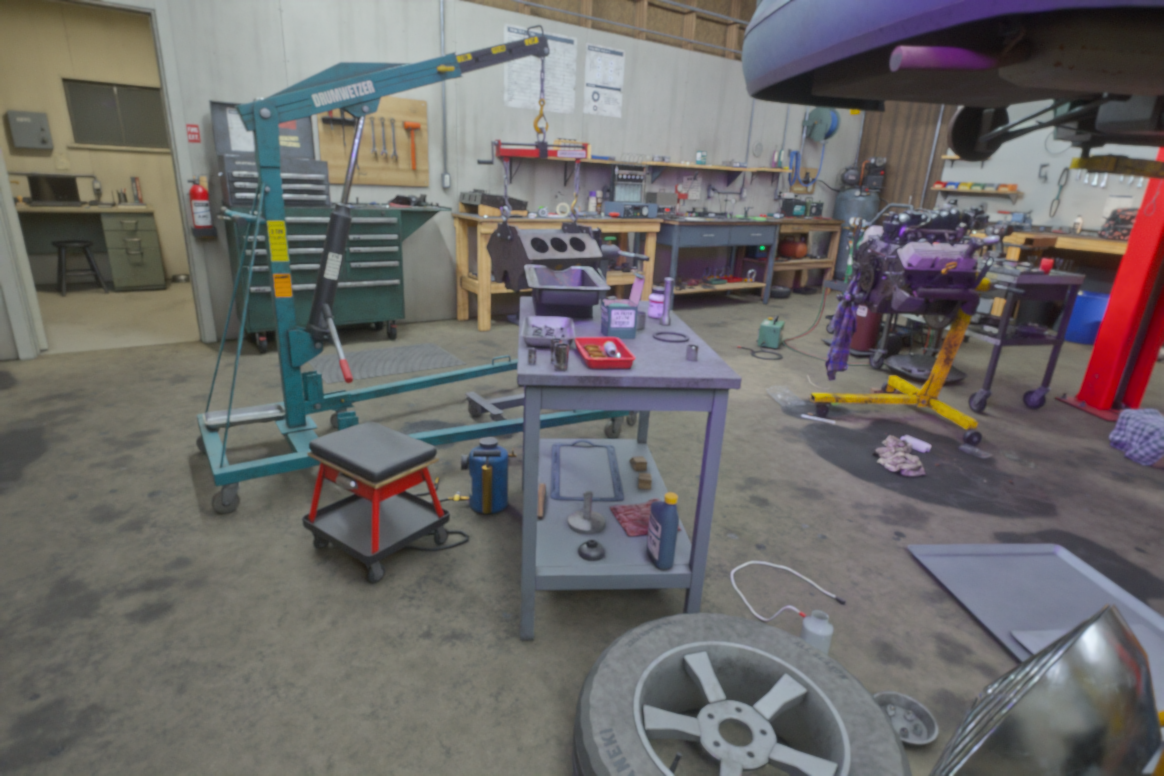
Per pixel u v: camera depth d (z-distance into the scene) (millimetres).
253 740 1399
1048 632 1859
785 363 4590
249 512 2293
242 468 2255
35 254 5729
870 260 3314
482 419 3260
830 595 1995
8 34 5224
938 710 1582
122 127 5882
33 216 5601
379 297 4439
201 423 2613
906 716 1540
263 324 4050
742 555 2195
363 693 1538
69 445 2730
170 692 1511
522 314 2059
